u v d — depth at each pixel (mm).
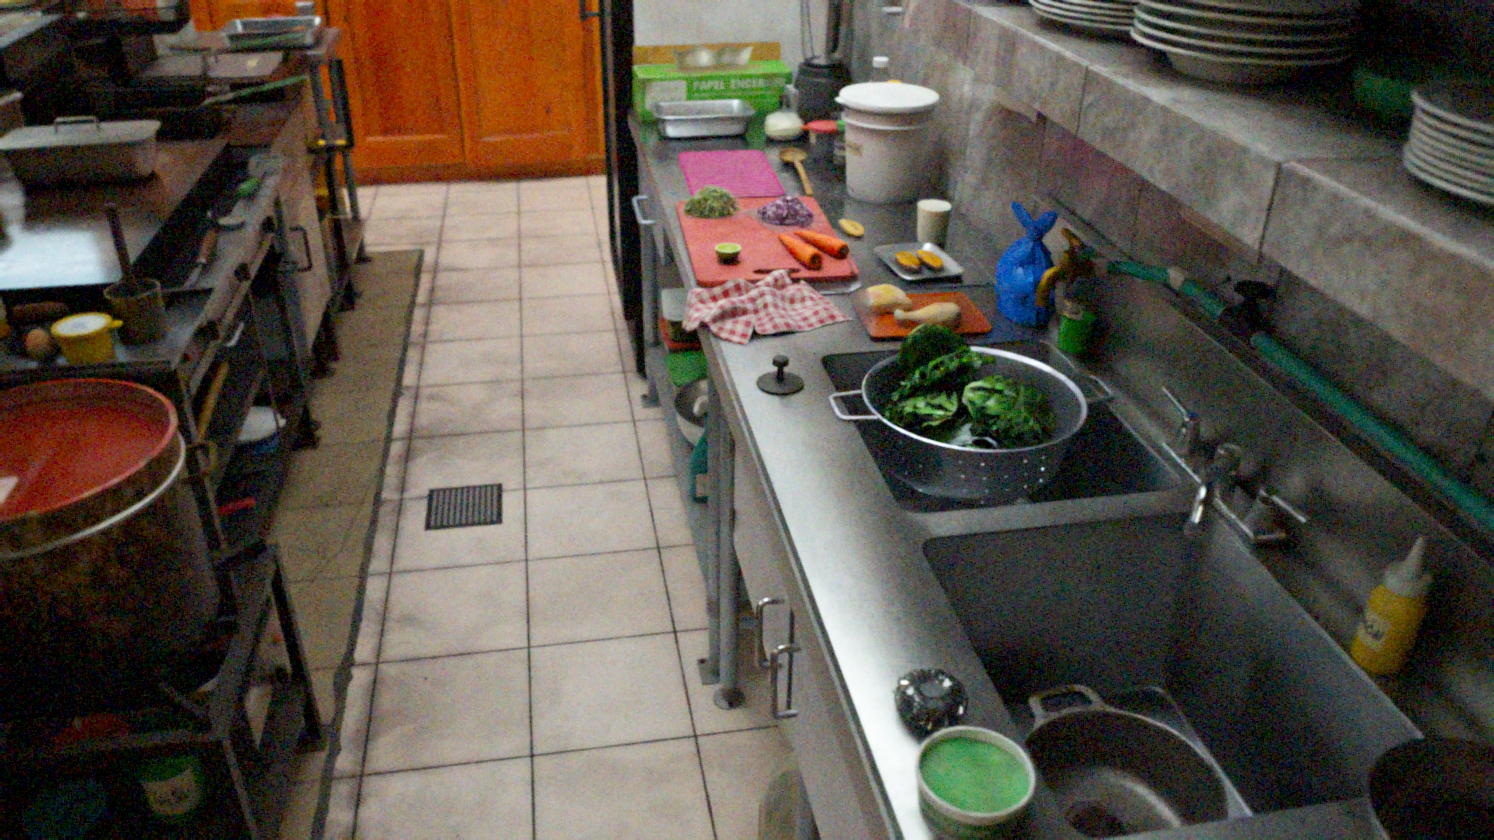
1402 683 1150
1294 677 1278
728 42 3159
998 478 1575
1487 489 1083
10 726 2052
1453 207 800
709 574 2327
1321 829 985
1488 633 1073
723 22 3129
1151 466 1561
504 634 2562
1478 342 714
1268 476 1401
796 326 1874
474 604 2654
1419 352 765
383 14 4967
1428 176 807
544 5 5051
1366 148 931
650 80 2951
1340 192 831
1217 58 1081
